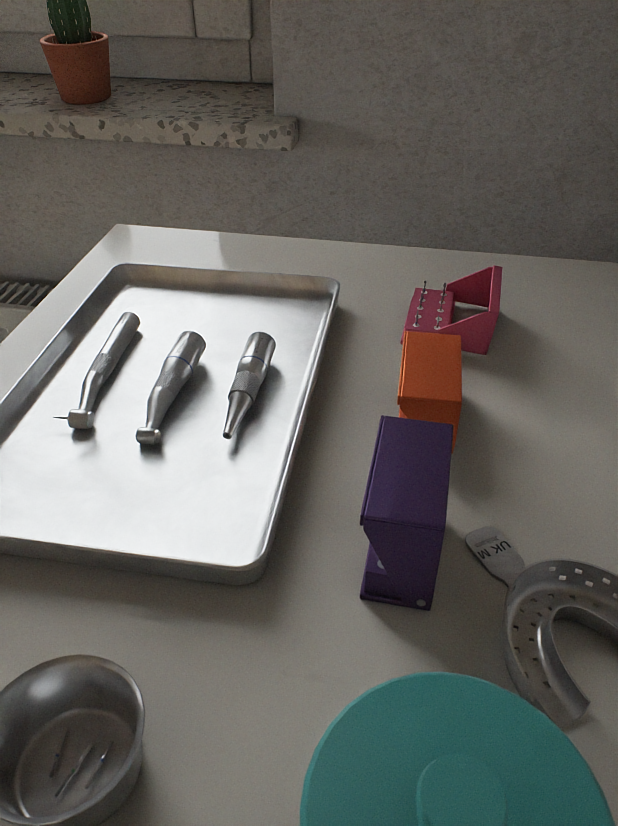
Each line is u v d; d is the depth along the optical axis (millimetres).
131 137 798
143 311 523
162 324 508
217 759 269
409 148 784
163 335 497
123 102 836
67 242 956
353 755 215
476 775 197
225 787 261
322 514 367
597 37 680
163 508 366
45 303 541
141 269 551
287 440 406
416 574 302
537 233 818
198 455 398
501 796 193
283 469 386
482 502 373
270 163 827
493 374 463
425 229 842
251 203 865
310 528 360
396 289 553
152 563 324
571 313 522
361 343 493
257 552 341
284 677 295
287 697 288
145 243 622
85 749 271
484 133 758
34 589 332
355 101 763
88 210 917
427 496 293
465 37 702
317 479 388
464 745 217
